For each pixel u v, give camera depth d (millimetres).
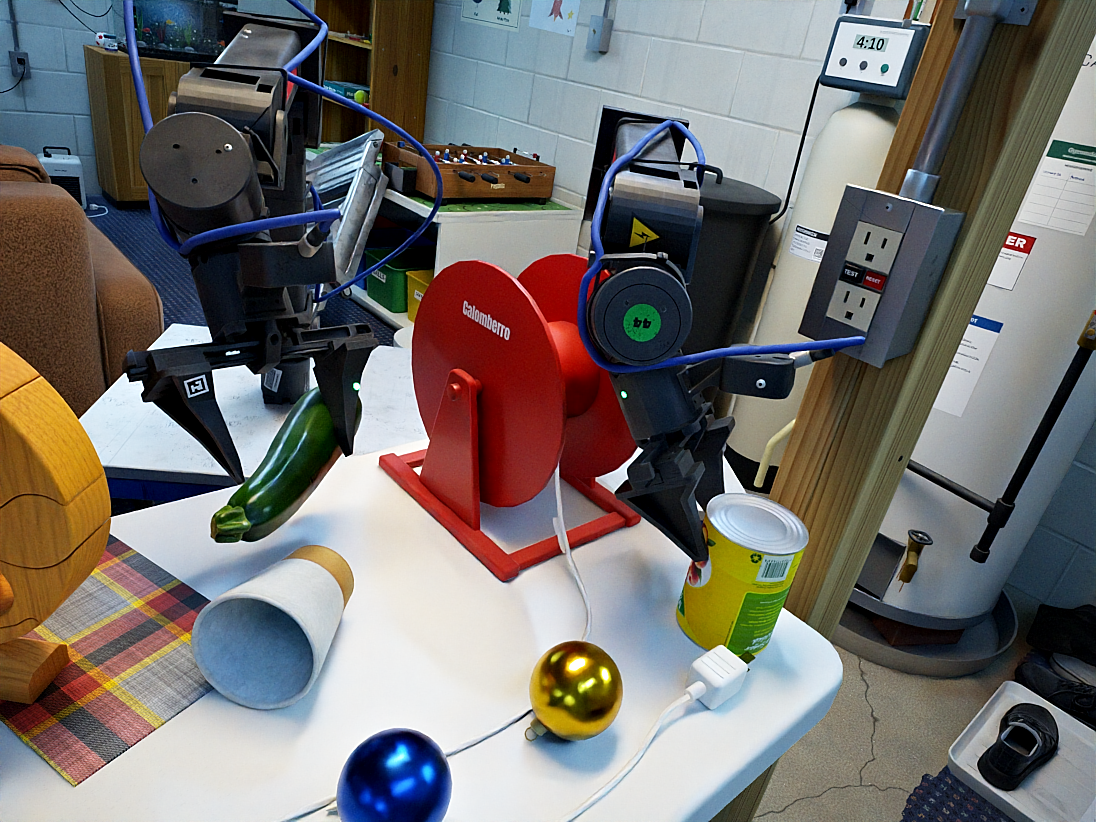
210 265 493
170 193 435
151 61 3581
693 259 527
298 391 961
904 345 546
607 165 700
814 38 2171
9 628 406
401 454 745
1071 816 1384
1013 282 1360
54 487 362
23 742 413
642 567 644
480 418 628
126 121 3627
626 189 509
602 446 670
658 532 696
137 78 495
